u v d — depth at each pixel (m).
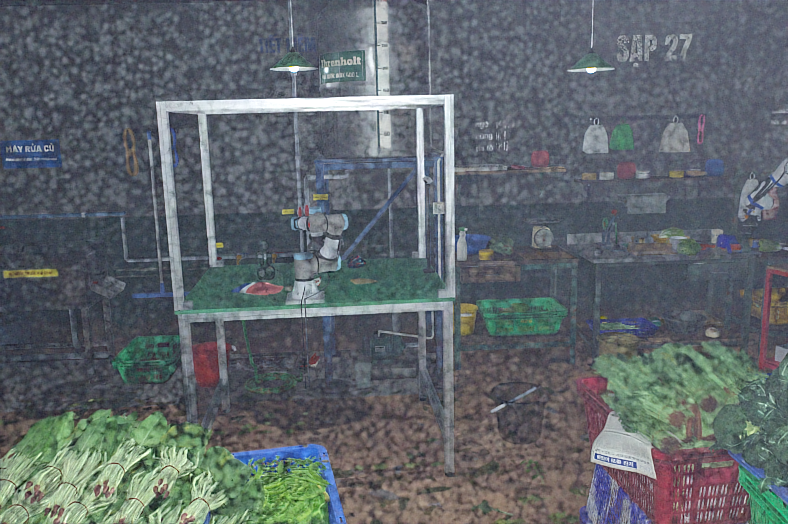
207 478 1.991
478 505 3.239
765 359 4.616
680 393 2.463
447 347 3.376
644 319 5.325
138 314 5.382
